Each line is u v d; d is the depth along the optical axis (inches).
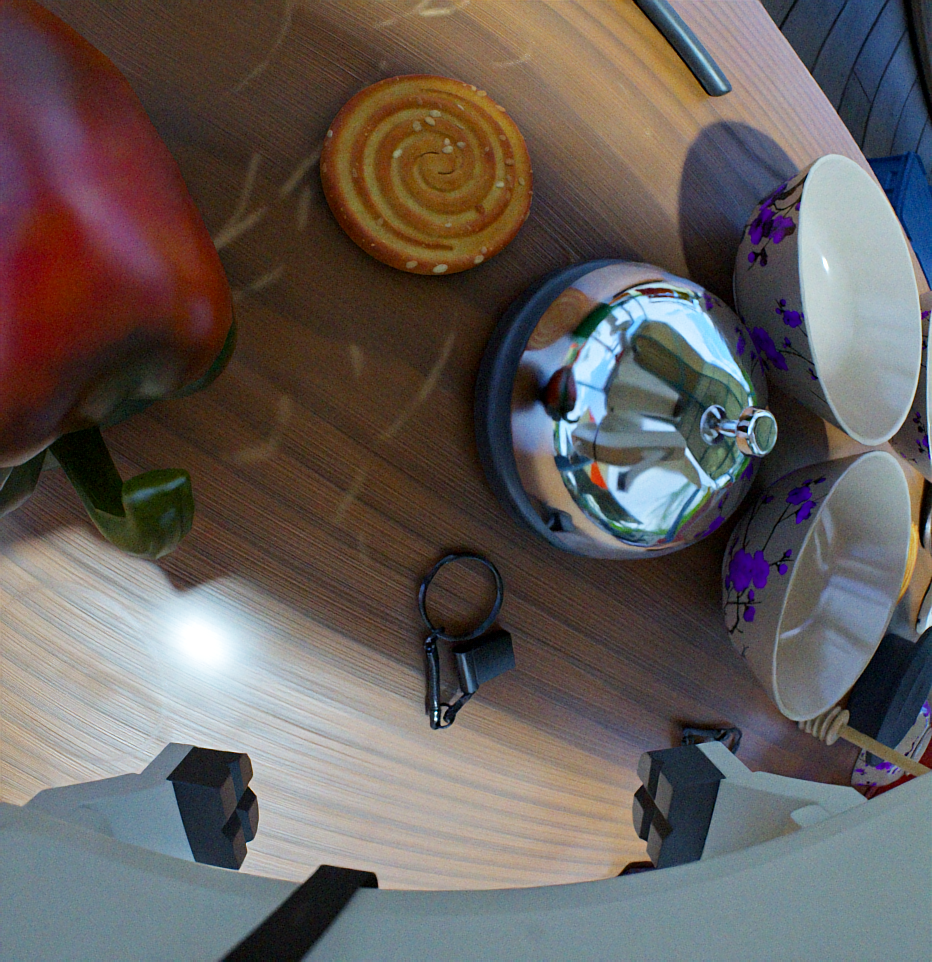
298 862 6.51
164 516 2.46
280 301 5.31
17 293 2.02
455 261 5.63
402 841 7.08
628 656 7.97
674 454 5.07
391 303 5.75
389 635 6.43
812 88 7.89
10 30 2.05
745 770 3.27
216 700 5.75
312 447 5.71
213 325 3.05
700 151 6.94
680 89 6.64
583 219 6.42
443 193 5.46
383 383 5.88
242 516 5.55
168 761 3.28
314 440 5.71
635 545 5.70
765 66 7.29
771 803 2.85
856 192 6.26
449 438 6.28
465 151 5.42
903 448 8.49
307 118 4.99
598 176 6.39
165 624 5.40
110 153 2.32
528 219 6.15
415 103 5.11
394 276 5.71
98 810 2.47
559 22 5.75
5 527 4.51
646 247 6.84
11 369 2.11
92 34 3.78
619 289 5.27
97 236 2.23
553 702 7.57
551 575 7.14
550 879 8.49
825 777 12.57
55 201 2.05
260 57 4.60
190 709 5.64
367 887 2.09
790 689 7.58
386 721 6.62
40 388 2.24
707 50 6.73
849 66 56.36
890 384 7.19
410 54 5.21
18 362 2.12
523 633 7.14
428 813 7.14
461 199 5.51
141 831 2.72
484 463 6.19
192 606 5.49
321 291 5.45
